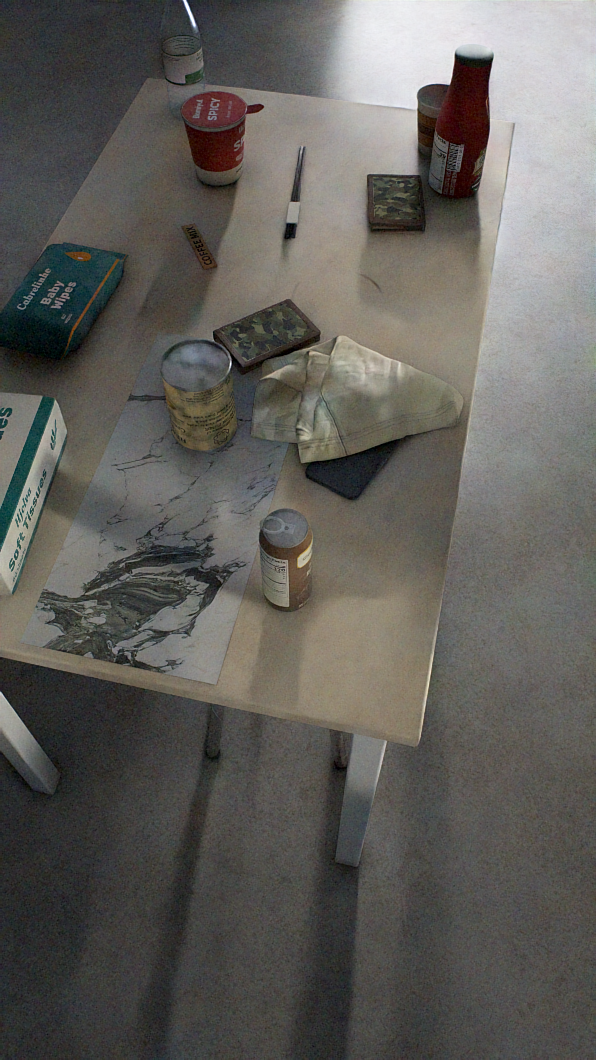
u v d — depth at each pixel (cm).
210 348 101.2
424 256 125.9
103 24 306.2
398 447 106.3
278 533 83.7
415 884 146.4
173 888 146.3
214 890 146.1
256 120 145.4
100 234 129.1
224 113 127.7
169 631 92.6
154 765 158.0
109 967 139.5
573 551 182.9
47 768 149.1
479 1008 135.9
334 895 145.5
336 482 102.3
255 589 95.5
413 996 137.0
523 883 146.3
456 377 112.7
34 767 143.2
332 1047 133.1
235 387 111.8
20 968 139.4
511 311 223.1
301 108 147.4
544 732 161.1
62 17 309.4
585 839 150.3
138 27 304.7
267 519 84.5
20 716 163.3
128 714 163.5
